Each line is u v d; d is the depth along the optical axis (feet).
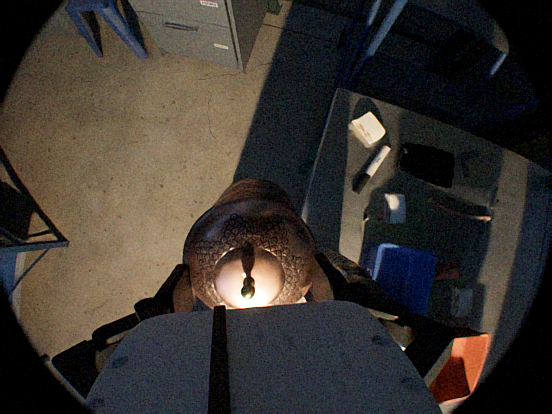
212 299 0.509
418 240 1.744
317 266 0.508
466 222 1.758
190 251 0.519
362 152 1.801
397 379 0.192
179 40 4.084
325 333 0.259
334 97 1.851
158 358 0.228
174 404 0.172
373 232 1.748
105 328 0.335
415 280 1.636
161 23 3.704
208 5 3.090
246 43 4.294
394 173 1.788
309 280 0.548
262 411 0.165
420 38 4.440
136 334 0.273
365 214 1.734
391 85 3.059
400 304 0.366
